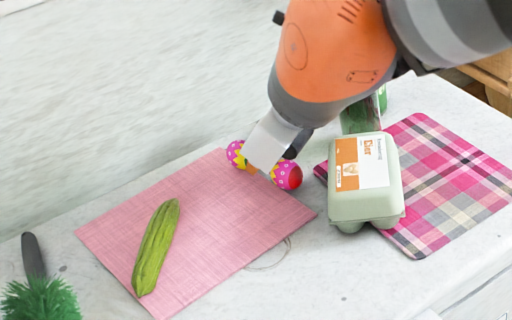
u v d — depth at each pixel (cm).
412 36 53.5
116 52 90.2
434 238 79.3
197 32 96.0
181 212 86.8
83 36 86.1
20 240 86.4
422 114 97.3
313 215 84.1
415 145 92.3
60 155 94.2
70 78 88.4
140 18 89.4
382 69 66.5
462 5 48.4
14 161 90.5
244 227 83.7
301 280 77.0
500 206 82.2
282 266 78.9
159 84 97.3
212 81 102.7
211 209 86.7
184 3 92.0
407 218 82.1
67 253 83.8
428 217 81.9
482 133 93.6
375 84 68.2
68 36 84.9
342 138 83.1
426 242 78.9
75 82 89.1
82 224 87.5
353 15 59.8
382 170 78.0
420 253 77.8
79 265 82.1
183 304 75.5
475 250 77.9
